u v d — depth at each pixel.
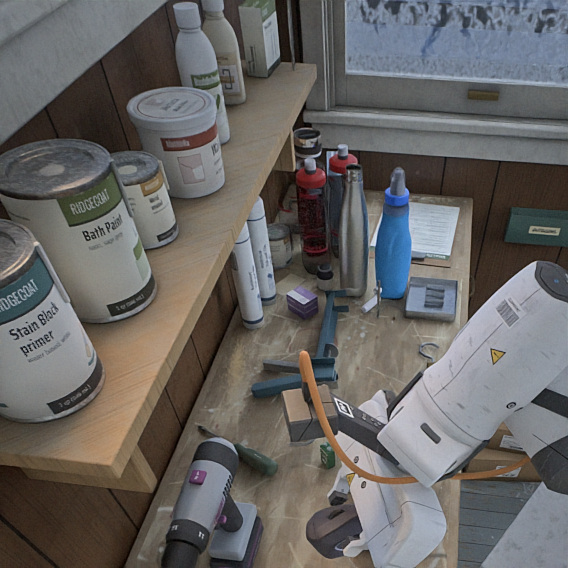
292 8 1.164
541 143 1.308
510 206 1.455
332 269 1.239
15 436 0.438
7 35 0.458
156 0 0.706
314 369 0.987
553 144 1.306
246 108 0.807
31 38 0.505
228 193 0.663
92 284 0.485
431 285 1.177
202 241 0.602
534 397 0.416
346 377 1.037
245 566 0.762
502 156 1.344
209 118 0.599
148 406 0.472
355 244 1.067
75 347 0.427
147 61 0.722
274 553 0.818
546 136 1.280
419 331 1.116
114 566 0.802
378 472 0.502
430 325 1.128
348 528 0.540
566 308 0.356
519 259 1.580
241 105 0.813
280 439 0.947
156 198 0.558
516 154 1.336
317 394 0.382
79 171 0.443
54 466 0.436
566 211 1.443
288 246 1.211
